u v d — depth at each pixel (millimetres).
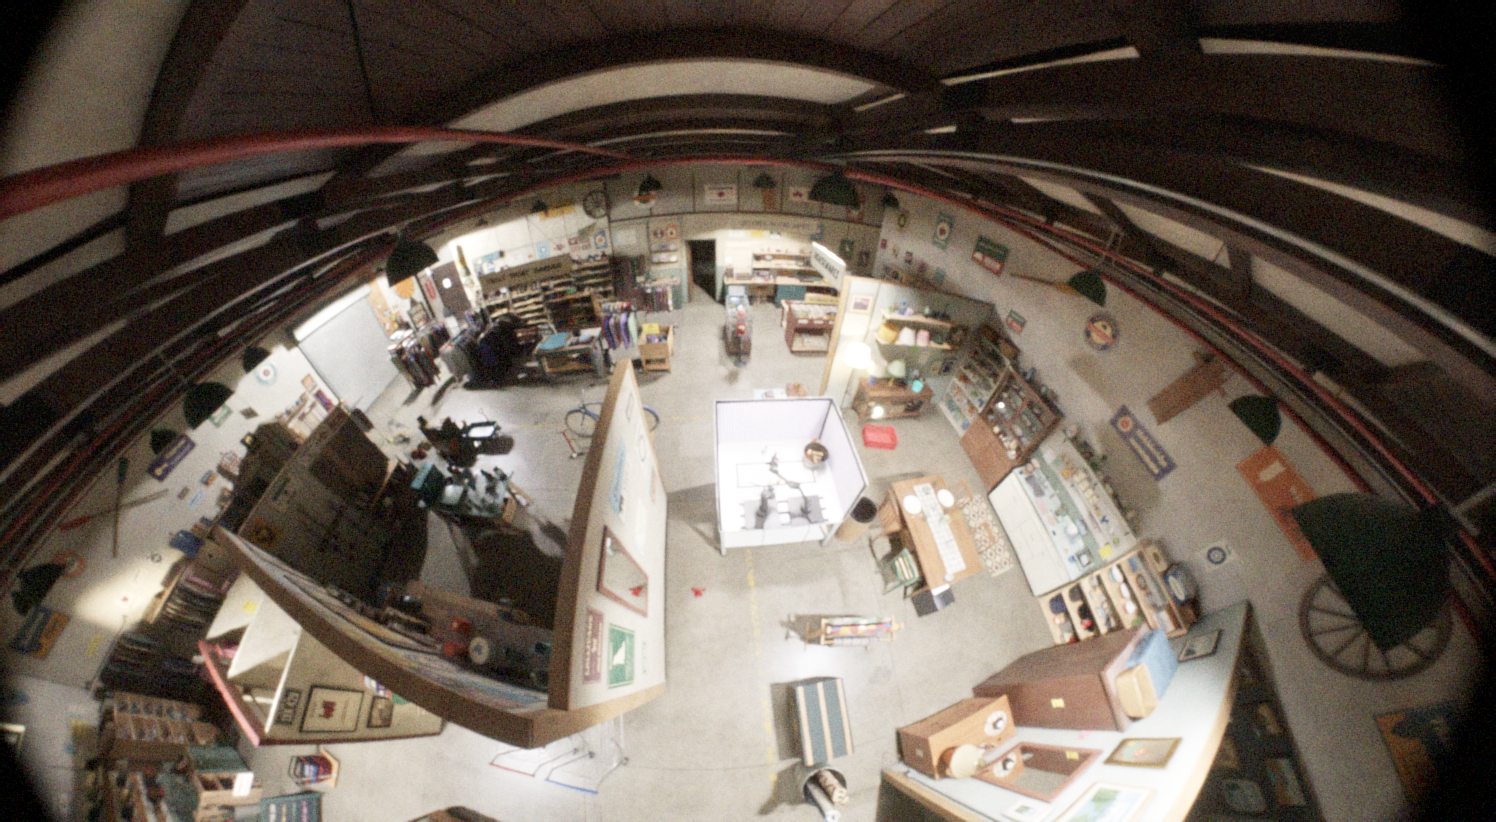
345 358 4460
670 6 435
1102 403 2130
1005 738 1125
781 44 682
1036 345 3249
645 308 7003
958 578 2551
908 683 2283
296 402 2753
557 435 5055
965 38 346
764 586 3365
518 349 6748
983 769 839
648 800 1391
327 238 525
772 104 1576
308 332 2889
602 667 1220
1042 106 311
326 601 690
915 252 6136
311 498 1570
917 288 3891
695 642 2837
